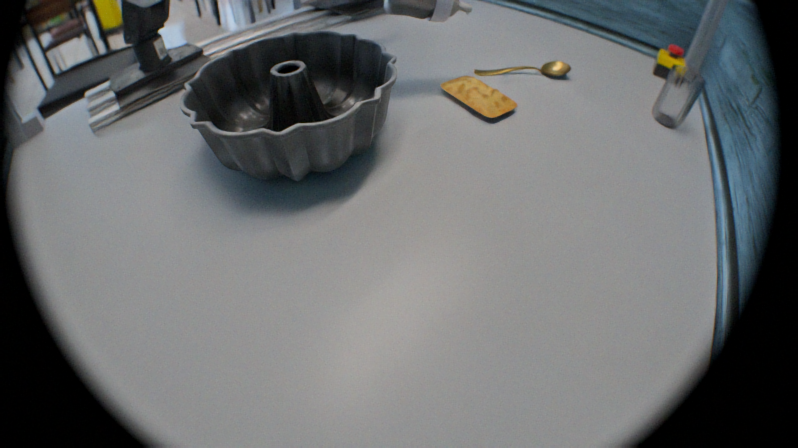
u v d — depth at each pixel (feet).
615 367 0.614
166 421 0.497
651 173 1.184
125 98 1.470
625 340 0.666
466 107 1.553
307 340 0.711
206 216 0.999
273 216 1.017
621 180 1.155
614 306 0.750
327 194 1.101
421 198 1.094
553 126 1.444
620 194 1.095
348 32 2.366
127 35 1.450
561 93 1.704
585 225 0.988
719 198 0.996
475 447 0.513
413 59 1.982
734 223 0.800
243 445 0.493
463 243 0.950
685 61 2.057
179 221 0.973
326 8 2.642
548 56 2.126
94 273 0.768
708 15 1.739
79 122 1.439
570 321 0.733
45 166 1.135
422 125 1.428
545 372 0.634
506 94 1.667
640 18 2.252
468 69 1.891
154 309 0.720
